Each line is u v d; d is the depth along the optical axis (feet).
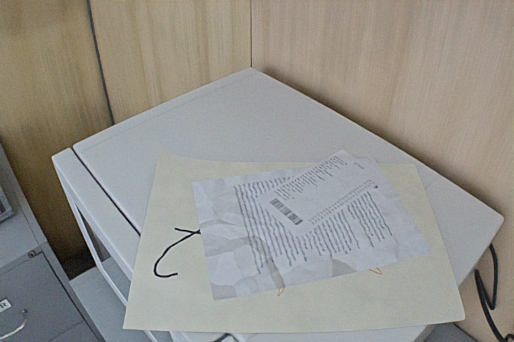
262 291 1.134
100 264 1.943
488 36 1.166
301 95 1.903
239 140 1.652
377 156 1.570
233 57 2.385
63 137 4.496
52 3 3.562
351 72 1.755
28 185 4.463
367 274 1.167
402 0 1.372
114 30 3.611
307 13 1.781
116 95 4.353
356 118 1.863
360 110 1.820
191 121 1.757
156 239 1.281
